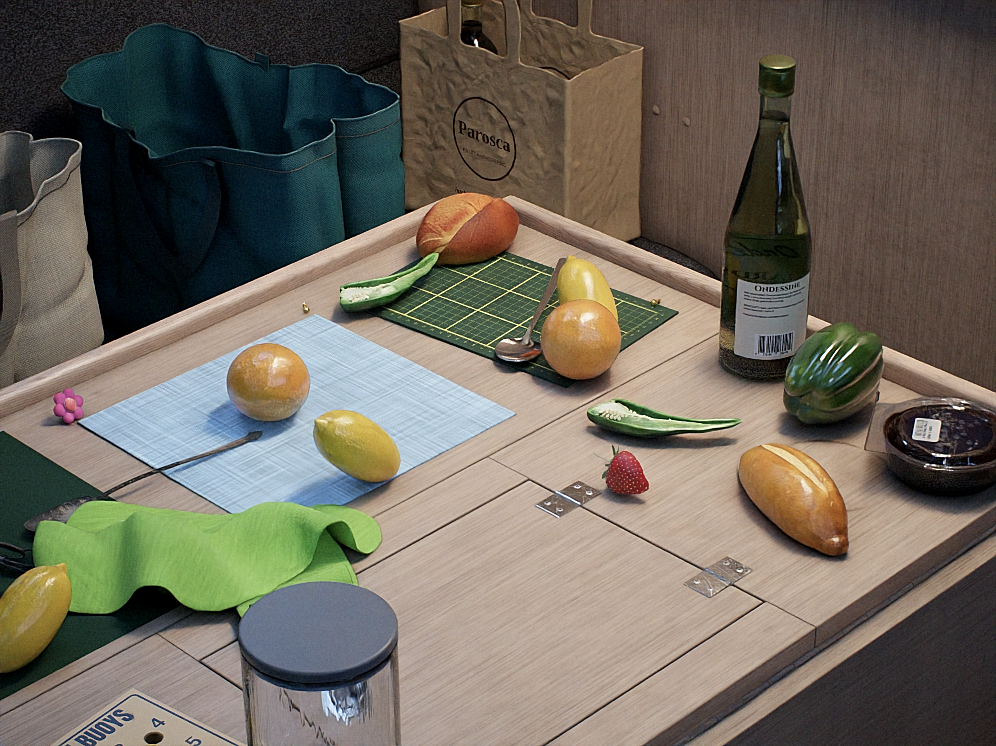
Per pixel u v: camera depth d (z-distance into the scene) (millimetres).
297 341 2240
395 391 2158
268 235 2523
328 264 2363
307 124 2711
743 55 2823
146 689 1778
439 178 3052
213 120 2824
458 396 2149
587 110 2875
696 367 2194
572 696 1767
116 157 2647
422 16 3011
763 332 2141
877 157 2732
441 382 2171
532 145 2910
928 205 2704
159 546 1856
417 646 1822
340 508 1986
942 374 2136
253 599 1856
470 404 2136
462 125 2984
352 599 1553
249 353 2086
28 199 2593
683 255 2996
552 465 2048
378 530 1958
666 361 2208
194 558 1860
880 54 2675
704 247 2987
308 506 1992
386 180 2564
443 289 2328
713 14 2834
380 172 2556
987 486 1999
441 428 2100
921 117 2665
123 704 1723
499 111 2928
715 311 2289
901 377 2160
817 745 1860
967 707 2031
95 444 2086
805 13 2731
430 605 1869
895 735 1952
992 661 2035
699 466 2045
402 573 1908
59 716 1750
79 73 2733
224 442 2082
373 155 2540
